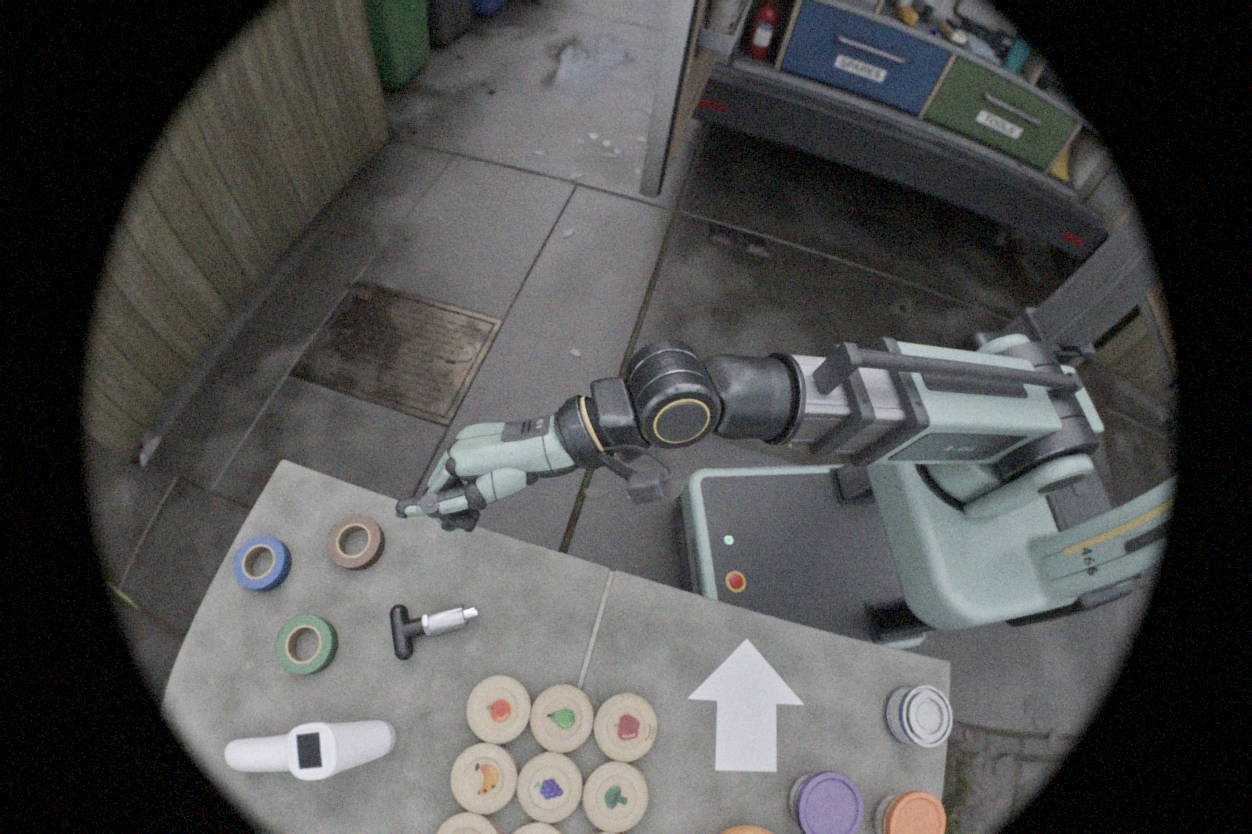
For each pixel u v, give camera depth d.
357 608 0.510
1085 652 1.363
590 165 2.201
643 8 3.239
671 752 0.481
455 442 0.403
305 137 1.582
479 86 2.454
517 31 2.837
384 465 1.408
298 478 0.569
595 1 3.217
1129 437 1.849
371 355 1.583
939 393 0.426
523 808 0.431
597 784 0.443
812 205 2.264
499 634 0.517
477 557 0.553
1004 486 0.527
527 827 0.423
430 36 2.565
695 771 0.474
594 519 1.409
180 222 1.208
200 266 1.335
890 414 0.406
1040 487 0.486
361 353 1.582
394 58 2.203
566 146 2.254
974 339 0.761
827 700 0.521
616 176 2.182
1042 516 0.614
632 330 1.761
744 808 0.461
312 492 0.563
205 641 0.466
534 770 0.445
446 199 1.985
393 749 0.450
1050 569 0.545
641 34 2.992
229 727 0.430
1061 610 0.590
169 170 1.098
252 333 1.567
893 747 0.502
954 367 0.405
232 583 0.500
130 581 1.133
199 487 1.300
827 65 1.714
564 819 0.440
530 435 0.393
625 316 1.789
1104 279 0.557
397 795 0.430
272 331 1.580
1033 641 1.371
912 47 1.559
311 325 1.610
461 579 0.540
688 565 1.263
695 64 1.097
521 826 0.425
